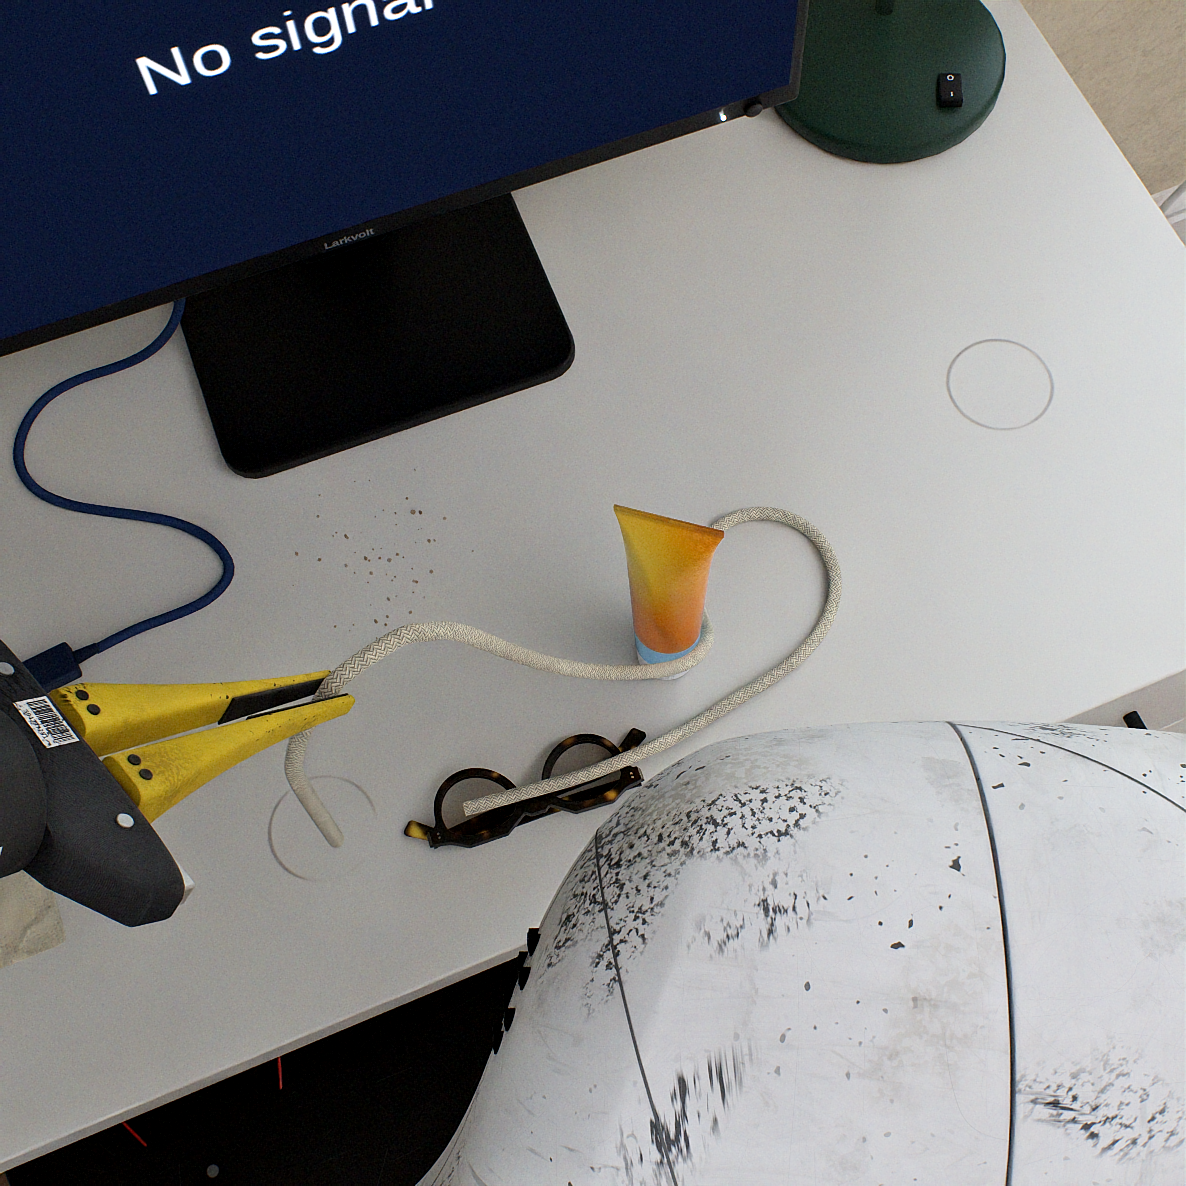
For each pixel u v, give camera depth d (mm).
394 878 878
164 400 1000
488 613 936
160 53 747
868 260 1021
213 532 963
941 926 293
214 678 927
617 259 1029
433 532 958
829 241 1028
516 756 902
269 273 1017
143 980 861
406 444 982
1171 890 296
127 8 719
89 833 500
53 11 706
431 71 819
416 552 953
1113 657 912
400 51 799
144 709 559
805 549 945
